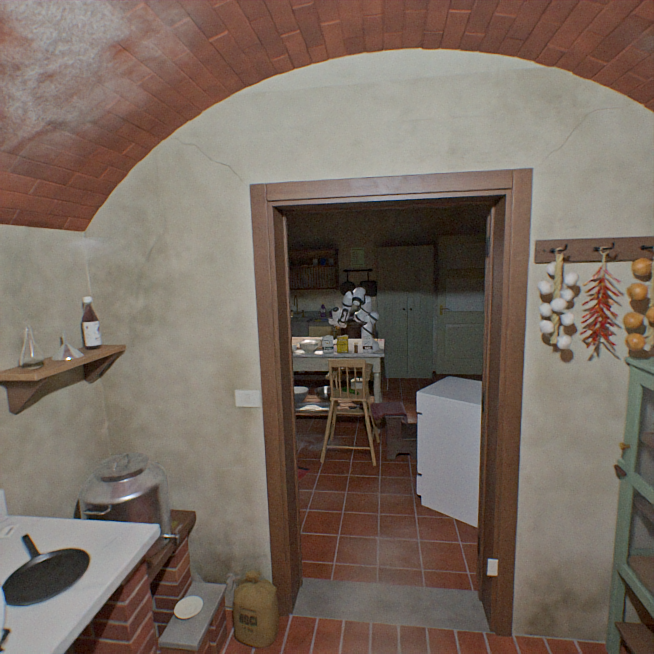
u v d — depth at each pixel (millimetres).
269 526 2045
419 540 2658
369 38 1544
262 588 1966
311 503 3096
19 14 989
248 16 1305
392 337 6151
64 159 1526
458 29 1469
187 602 1875
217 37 1360
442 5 1342
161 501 1763
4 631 975
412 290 6001
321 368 4259
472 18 1397
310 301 6681
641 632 1769
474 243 6013
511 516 1870
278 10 1310
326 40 1531
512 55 1580
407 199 1732
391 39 1563
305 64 1678
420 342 6106
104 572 1218
